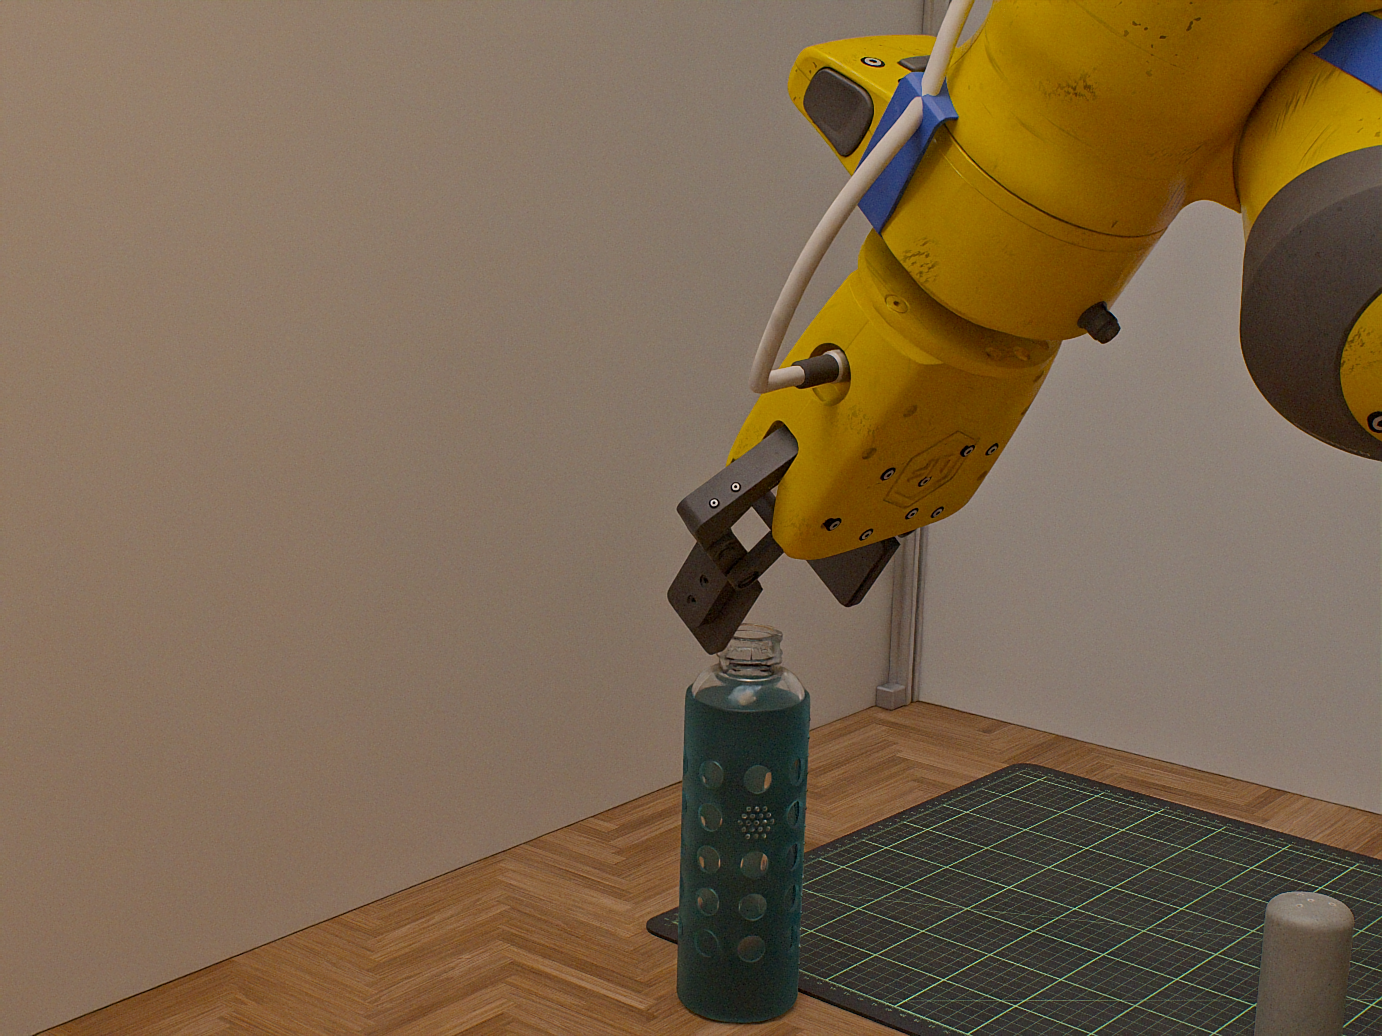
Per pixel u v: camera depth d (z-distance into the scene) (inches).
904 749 65.33
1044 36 23.70
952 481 29.66
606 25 53.96
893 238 26.13
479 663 54.04
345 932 50.54
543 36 52.19
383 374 49.75
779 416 28.01
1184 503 63.11
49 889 44.52
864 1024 46.48
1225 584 62.67
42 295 42.06
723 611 30.39
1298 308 21.85
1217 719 63.51
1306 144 22.75
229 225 45.46
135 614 45.15
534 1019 46.25
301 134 46.63
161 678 45.98
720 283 59.46
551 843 56.65
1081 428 64.92
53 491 43.01
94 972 45.83
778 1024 46.36
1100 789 61.89
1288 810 60.87
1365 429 22.21
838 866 55.34
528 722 55.94
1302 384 22.29
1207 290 61.59
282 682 48.80
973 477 30.11
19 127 41.04
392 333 49.77
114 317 43.50
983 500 67.57
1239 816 60.26
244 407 46.60
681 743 61.51
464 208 50.99
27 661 43.17
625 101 55.01
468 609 53.39
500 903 52.54
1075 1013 47.09
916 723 67.96
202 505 46.11
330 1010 46.40
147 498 44.90
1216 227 61.12
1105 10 23.10
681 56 56.51
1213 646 63.23
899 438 27.46
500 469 53.49
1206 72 23.30
